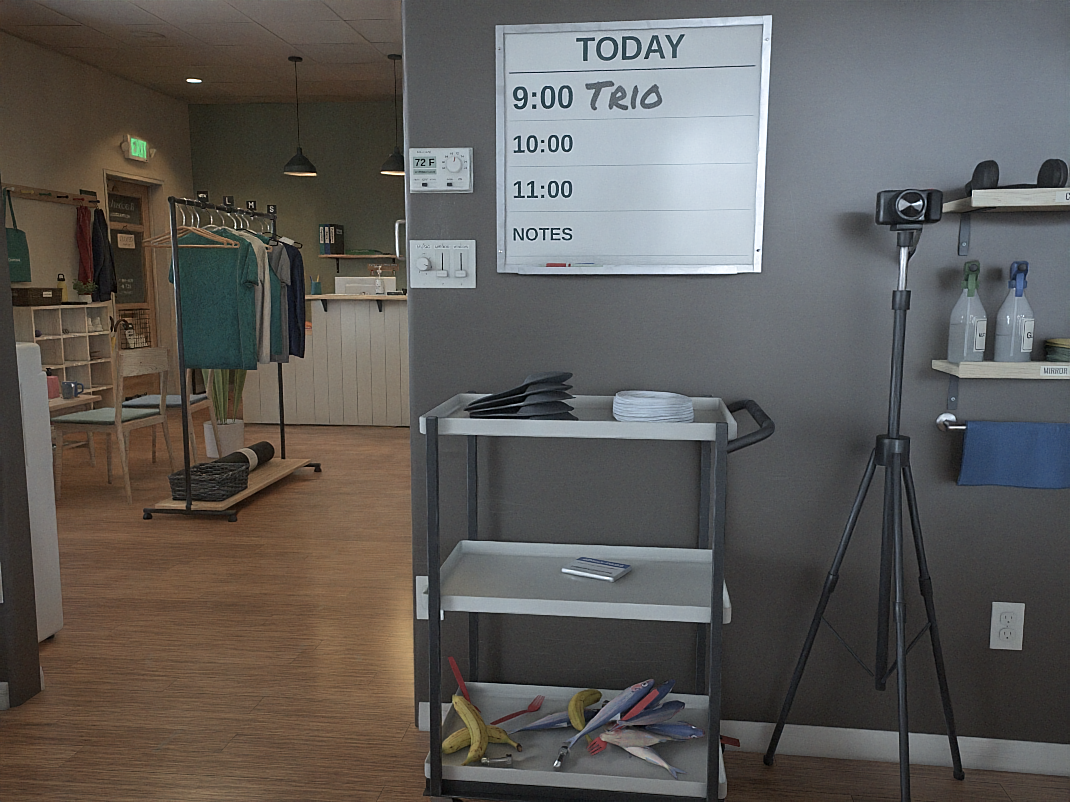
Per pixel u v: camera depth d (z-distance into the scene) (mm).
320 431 6947
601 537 2236
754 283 2108
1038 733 2175
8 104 6589
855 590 2179
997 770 2185
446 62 2122
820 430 2137
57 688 2609
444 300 2201
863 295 2083
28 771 2179
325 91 8421
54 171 7083
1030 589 2130
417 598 2310
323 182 9020
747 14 2030
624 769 1931
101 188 7676
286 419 7241
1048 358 2030
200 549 3922
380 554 3844
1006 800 2063
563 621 2278
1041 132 1993
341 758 2218
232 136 9065
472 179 2147
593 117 2091
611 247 2126
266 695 2552
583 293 2158
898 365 1901
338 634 2983
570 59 2079
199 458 5902
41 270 6945
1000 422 2011
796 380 2127
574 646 2284
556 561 2158
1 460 2414
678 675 2262
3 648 2476
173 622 3095
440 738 1867
